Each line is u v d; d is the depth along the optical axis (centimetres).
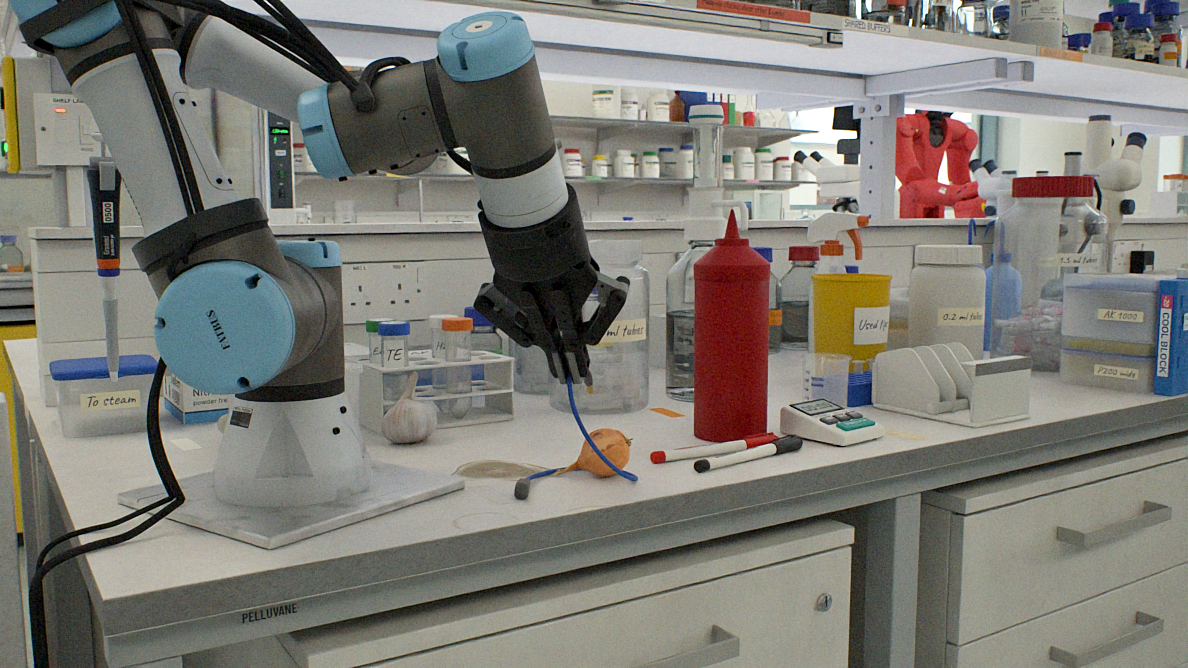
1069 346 140.0
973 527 113.0
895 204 271.9
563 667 84.9
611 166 532.0
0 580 86.7
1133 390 133.6
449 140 67.9
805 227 195.4
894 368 120.0
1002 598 117.3
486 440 106.4
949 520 113.6
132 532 73.1
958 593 113.3
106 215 92.8
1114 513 128.6
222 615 69.1
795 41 148.6
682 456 97.0
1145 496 132.4
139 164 67.1
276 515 76.6
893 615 106.7
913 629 108.7
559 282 77.6
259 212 70.0
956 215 348.8
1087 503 125.0
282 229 137.0
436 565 74.1
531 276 74.4
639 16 132.5
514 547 77.6
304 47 66.8
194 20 75.5
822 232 162.9
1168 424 133.4
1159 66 197.6
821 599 100.4
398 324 109.0
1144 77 202.8
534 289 78.4
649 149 565.2
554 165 71.4
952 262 140.0
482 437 107.9
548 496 85.0
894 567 106.1
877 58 179.0
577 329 81.9
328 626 77.9
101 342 128.9
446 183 502.0
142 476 92.0
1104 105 248.3
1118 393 131.5
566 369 84.3
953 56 176.7
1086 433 117.8
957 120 409.2
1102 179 220.9
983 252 222.0
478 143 68.8
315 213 462.4
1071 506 123.2
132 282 130.4
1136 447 135.5
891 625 106.9
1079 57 183.0
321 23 148.4
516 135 68.1
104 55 65.6
